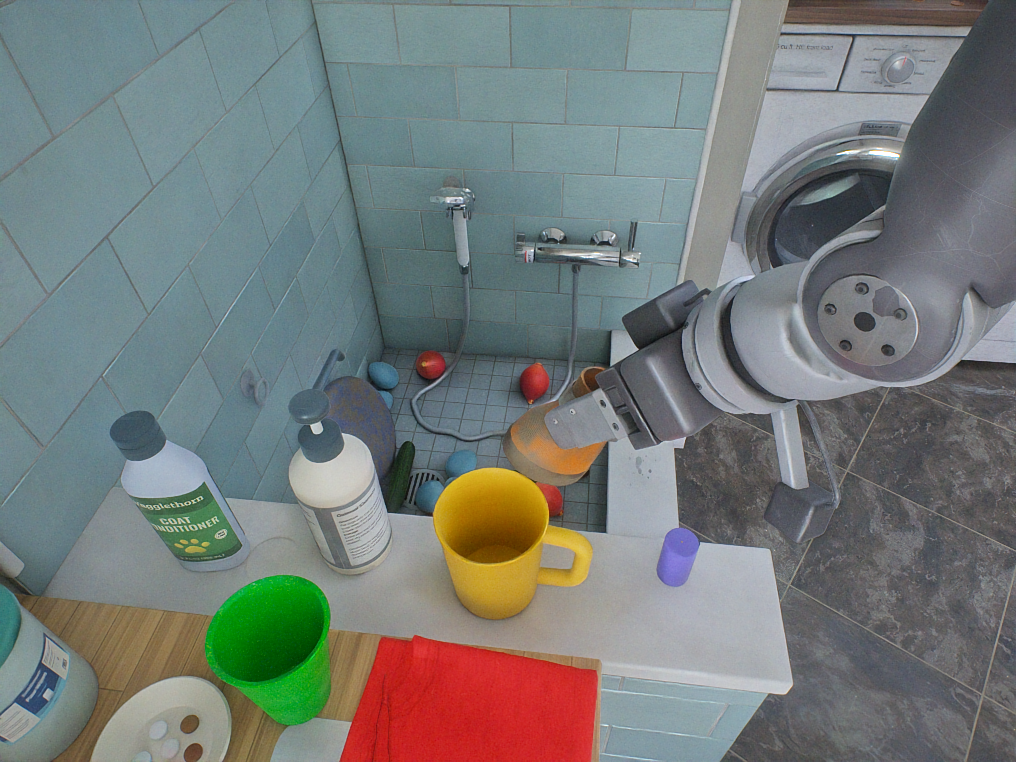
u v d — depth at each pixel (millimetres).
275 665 531
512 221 1395
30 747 479
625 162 1272
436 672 536
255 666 511
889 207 230
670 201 1319
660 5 1073
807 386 287
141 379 763
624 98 1186
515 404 1563
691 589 634
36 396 616
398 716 511
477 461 1448
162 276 787
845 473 1773
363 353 1544
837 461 1801
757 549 662
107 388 709
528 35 1130
